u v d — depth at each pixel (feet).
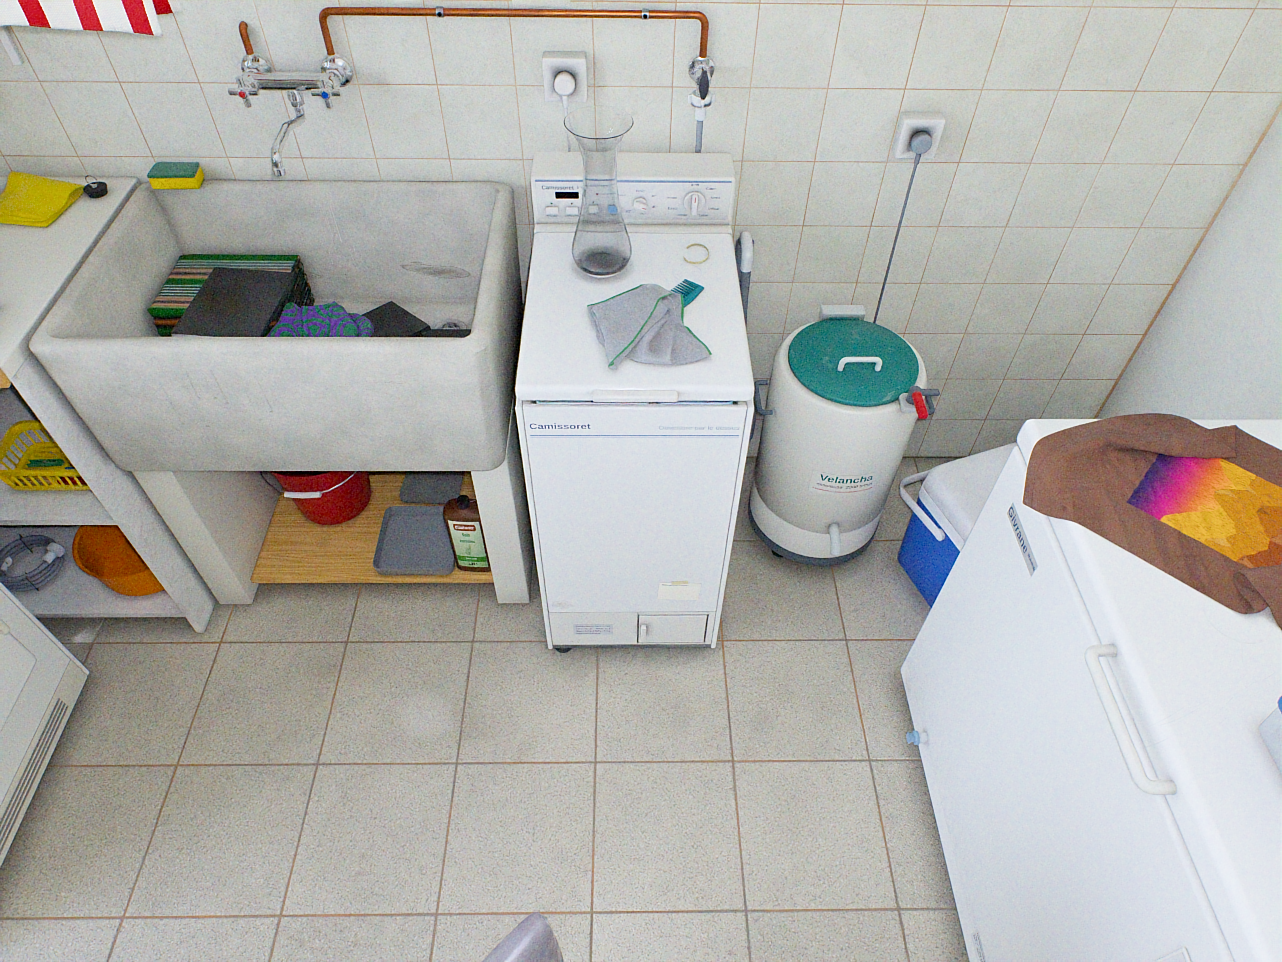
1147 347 6.975
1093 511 3.993
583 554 5.639
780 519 6.842
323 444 5.248
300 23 5.071
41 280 5.014
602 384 4.536
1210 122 5.613
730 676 6.539
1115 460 4.215
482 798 5.896
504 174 5.827
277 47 5.173
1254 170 5.790
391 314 6.237
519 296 6.246
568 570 5.778
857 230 6.198
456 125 5.560
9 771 5.569
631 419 4.682
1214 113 5.567
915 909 5.475
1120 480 4.129
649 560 5.701
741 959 5.267
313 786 5.935
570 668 6.564
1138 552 3.845
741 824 5.806
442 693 6.410
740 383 4.555
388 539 7.118
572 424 4.706
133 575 6.404
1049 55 5.271
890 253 6.352
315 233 6.012
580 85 5.249
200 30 5.094
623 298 4.892
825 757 6.127
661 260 5.285
